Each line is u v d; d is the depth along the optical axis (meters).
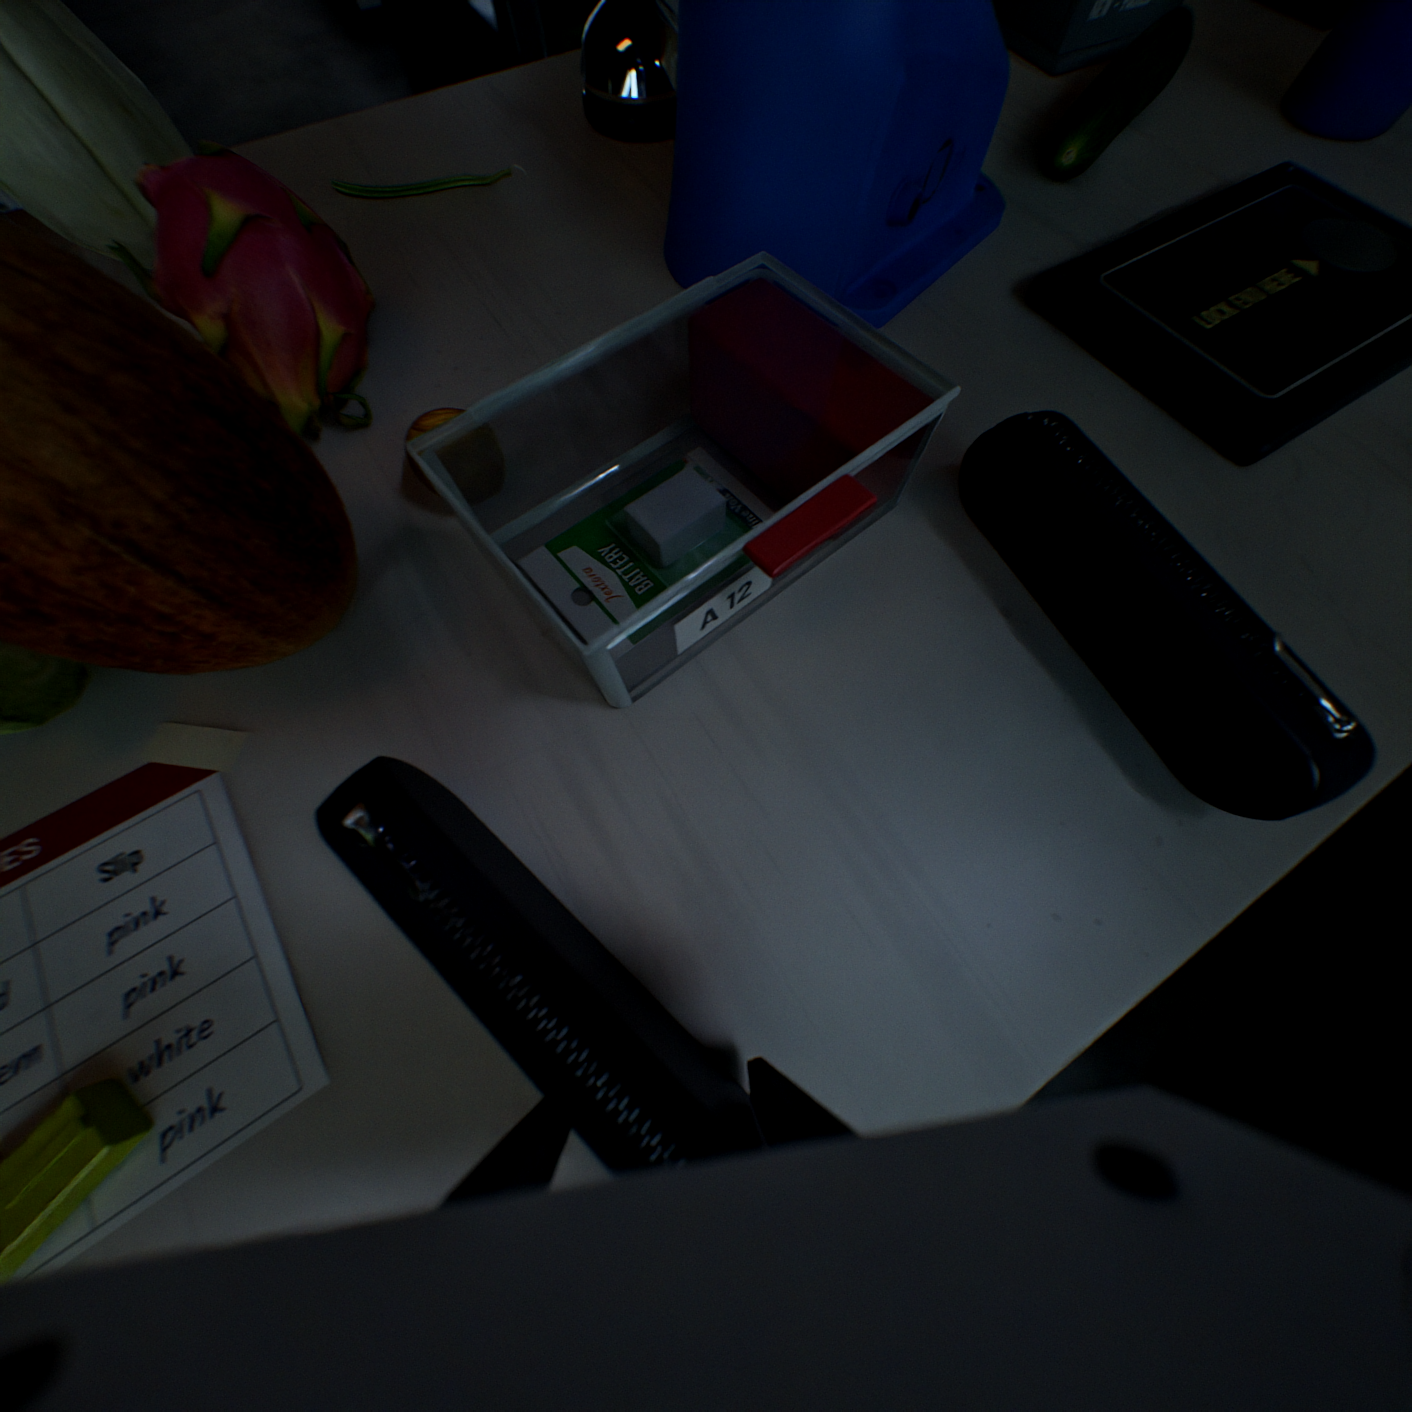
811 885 0.168
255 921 0.163
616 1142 0.109
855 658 0.197
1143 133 0.330
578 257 0.282
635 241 0.288
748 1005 0.156
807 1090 0.148
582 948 0.140
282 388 0.205
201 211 0.179
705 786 0.179
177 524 0.121
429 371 0.251
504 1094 0.148
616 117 0.312
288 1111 0.146
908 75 0.192
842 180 0.213
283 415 0.210
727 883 0.168
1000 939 0.162
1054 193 0.305
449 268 0.279
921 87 0.201
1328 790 0.142
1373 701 0.191
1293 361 0.234
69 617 0.121
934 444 0.235
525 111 0.336
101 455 0.107
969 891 0.167
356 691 0.192
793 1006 0.156
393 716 0.188
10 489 0.100
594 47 0.295
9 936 0.161
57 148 0.206
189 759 0.181
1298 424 0.221
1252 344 0.238
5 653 0.152
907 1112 0.146
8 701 0.152
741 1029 0.153
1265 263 0.259
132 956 0.159
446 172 0.311
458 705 0.190
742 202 0.226
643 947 0.161
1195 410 0.231
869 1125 0.145
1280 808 0.153
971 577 0.210
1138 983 0.158
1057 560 0.188
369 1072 0.149
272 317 0.193
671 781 0.180
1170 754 0.178
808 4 0.175
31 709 0.158
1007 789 0.179
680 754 0.183
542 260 0.281
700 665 0.196
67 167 0.210
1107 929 0.163
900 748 0.184
